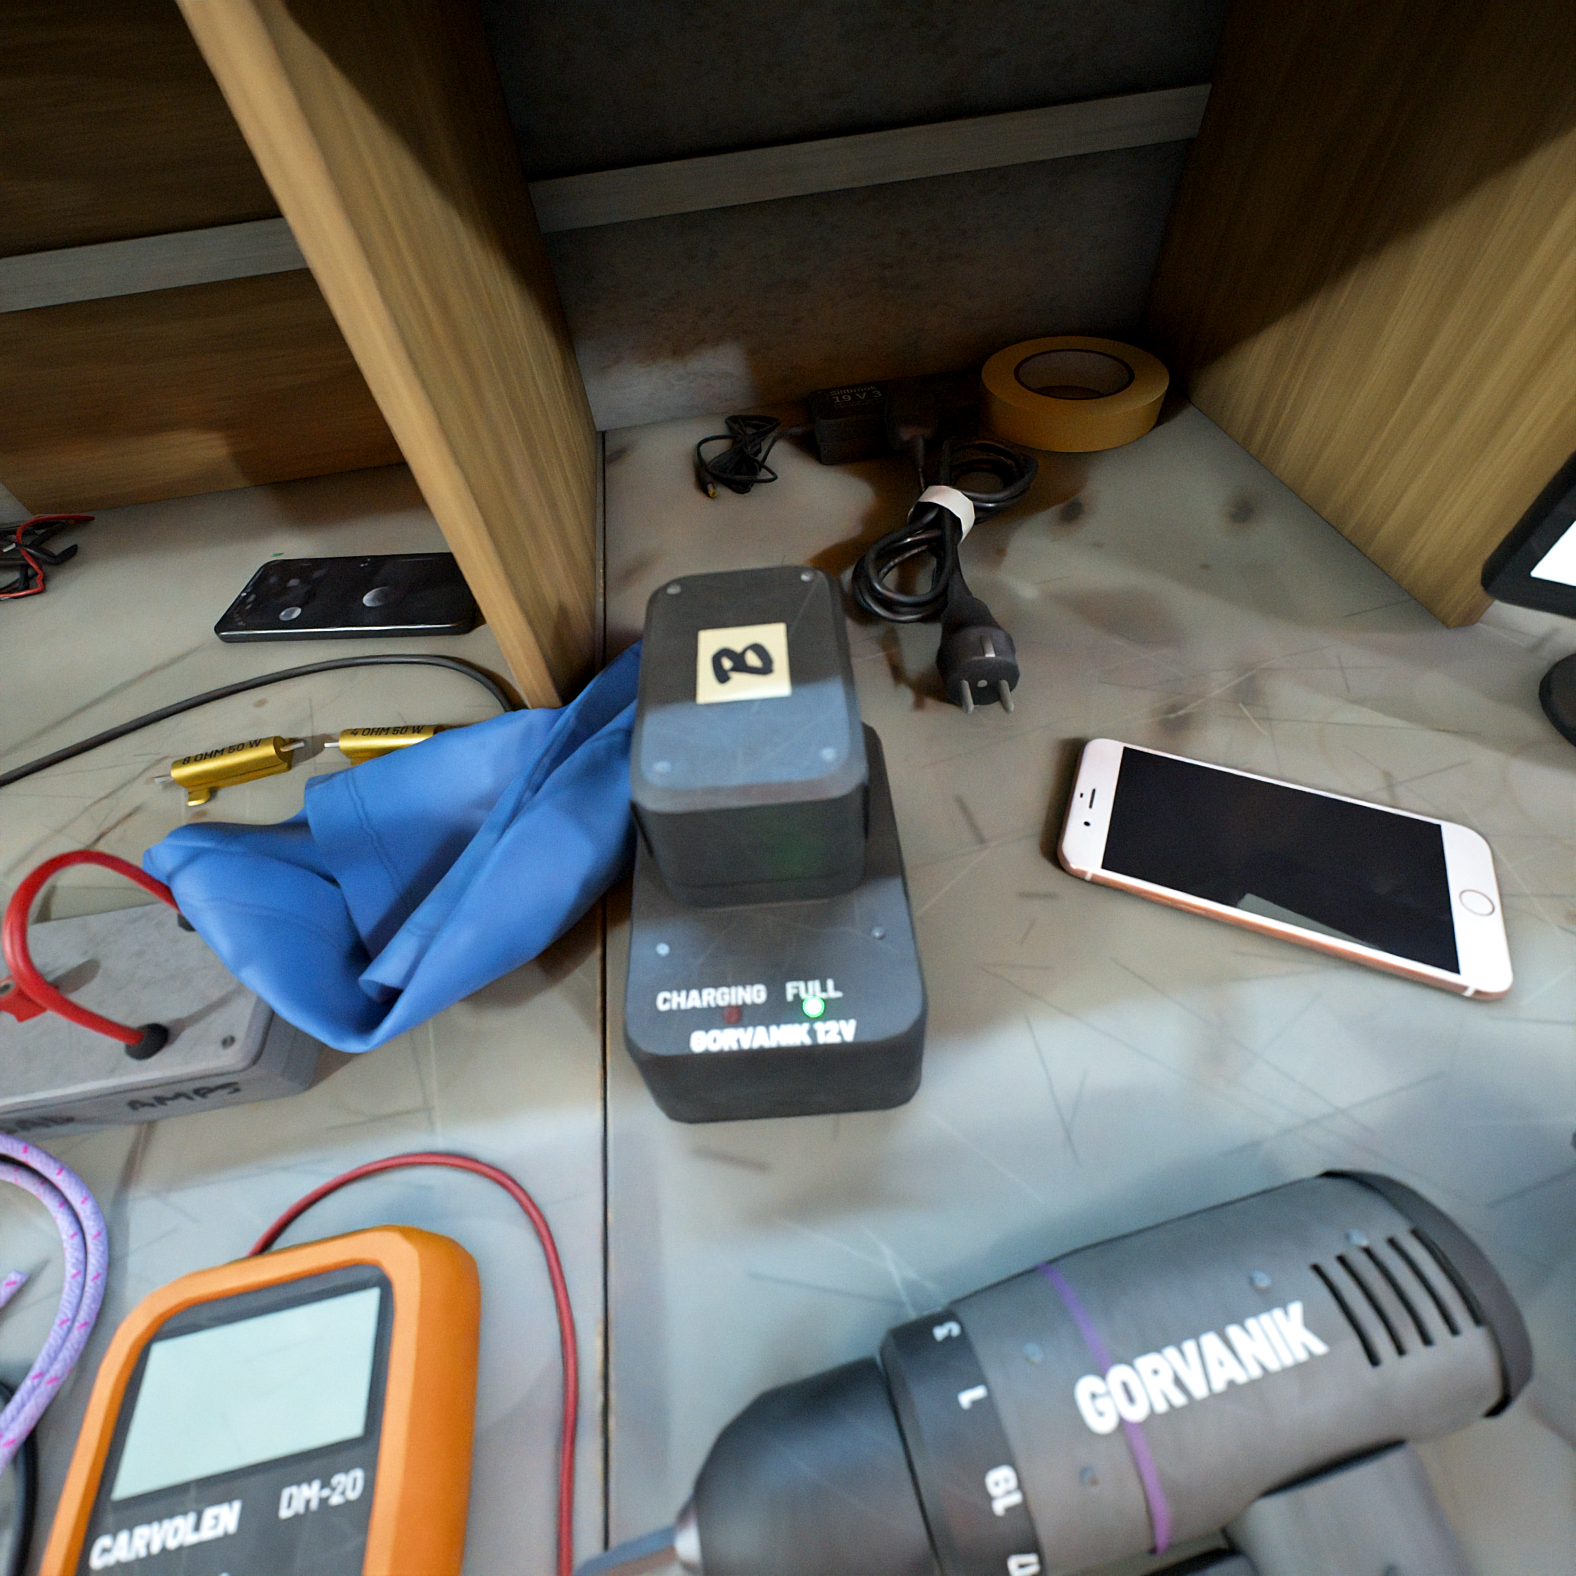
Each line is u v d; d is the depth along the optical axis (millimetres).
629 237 498
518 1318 226
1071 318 582
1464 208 334
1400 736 335
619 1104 263
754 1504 162
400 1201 249
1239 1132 241
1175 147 505
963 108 472
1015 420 512
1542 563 231
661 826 192
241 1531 171
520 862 272
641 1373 215
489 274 319
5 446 530
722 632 221
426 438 227
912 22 437
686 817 188
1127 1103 249
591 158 463
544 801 282
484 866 269
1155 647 384
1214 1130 242
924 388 519
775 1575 156
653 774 189
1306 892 283
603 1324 224
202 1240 246
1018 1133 246
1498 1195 225
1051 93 473
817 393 529
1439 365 356
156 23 388
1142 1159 239
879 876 237
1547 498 226
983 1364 172
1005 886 304
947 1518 156
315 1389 186
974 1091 256
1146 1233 198
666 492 521
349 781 341
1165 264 540
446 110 294
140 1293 238
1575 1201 222
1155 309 560
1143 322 577
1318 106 397
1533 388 318
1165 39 461
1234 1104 246
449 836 325
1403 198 360
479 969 267
